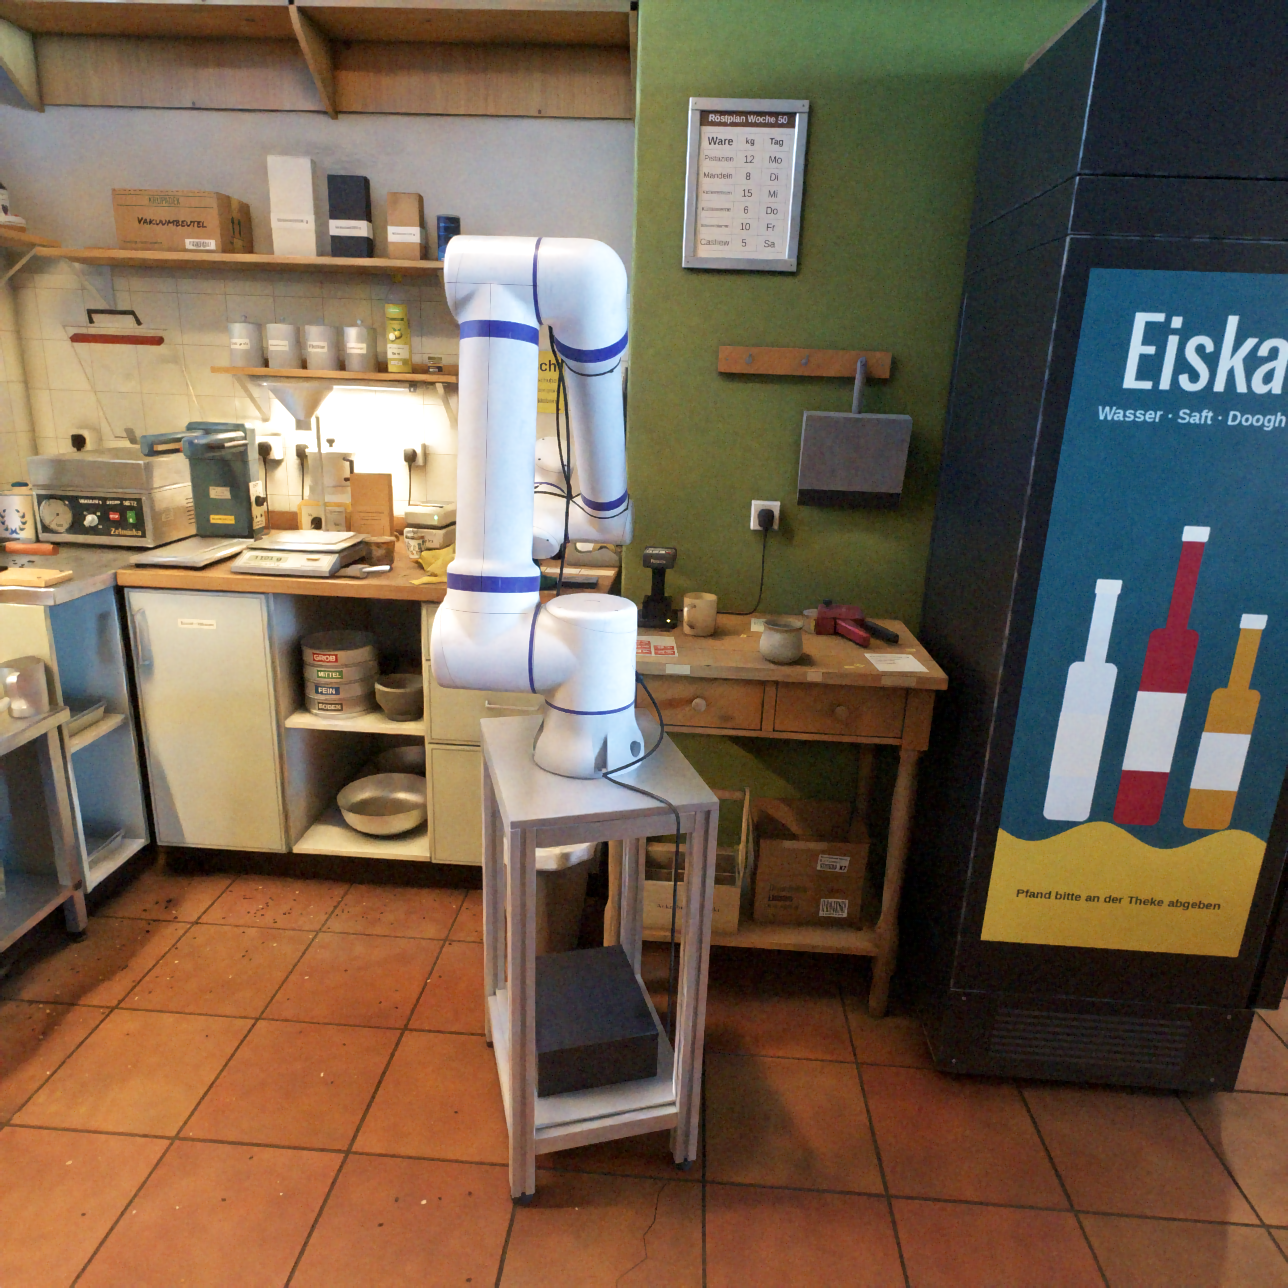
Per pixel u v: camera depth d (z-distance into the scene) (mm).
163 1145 1675
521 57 2484
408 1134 1720
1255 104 1367
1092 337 1472
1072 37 1456
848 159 1982
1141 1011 1819
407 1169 1644
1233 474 1518
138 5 2309
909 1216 1589
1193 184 1402
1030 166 1617
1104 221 1424
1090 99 1379
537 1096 1624
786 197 2007
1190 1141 1773
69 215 2684
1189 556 1560
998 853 1740
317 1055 1909
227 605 2279
